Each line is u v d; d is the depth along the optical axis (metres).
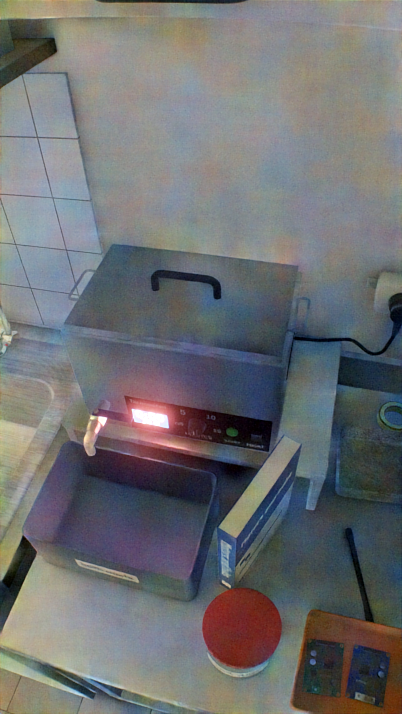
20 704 1.313
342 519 0.764
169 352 0.589
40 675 0.943
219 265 0.670
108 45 0.614
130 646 0.645
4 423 1.109
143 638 0.652
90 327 0.597
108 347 0.609
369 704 0.584
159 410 0.683
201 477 0.722
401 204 0.680
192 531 0.756
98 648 0.643
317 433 0.732
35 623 0.665
